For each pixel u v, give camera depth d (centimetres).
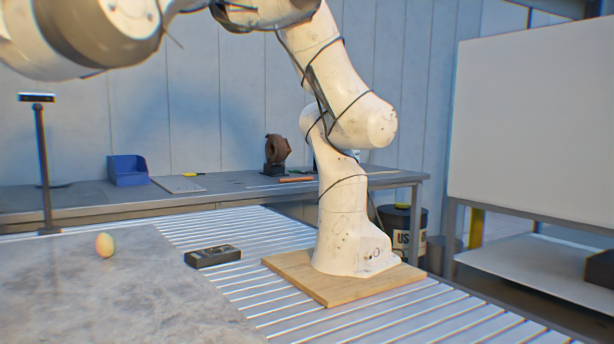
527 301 273.7
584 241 410.8
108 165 203.8
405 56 308.2
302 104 266.2
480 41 251.3
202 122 232.1
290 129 264.2
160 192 174.7
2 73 180.4
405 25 303.4
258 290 83.7
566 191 216.9
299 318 72.4
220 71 232.6
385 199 320.8
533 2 416.7
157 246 110.3
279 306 76.8
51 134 193.7
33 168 191.9
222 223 135.4
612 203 199.9
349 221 87.6
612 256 250.6
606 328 240.1
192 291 82.4
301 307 76.5
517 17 595.4
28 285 84.5
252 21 68.9
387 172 244.4
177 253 104.9
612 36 194.5
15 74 182.9
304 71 75.8
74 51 33.0
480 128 256.0
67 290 82.3
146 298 79.1
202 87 229.1
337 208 87.2
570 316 253.9
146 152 218.1
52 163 195.1
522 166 235.6
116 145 209.0
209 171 238.8
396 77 307.4
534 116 227.7
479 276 315.8
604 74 198.4
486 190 255.9
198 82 227.4
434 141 341.6
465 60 261.0
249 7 65.7
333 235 88.3
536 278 253.9
